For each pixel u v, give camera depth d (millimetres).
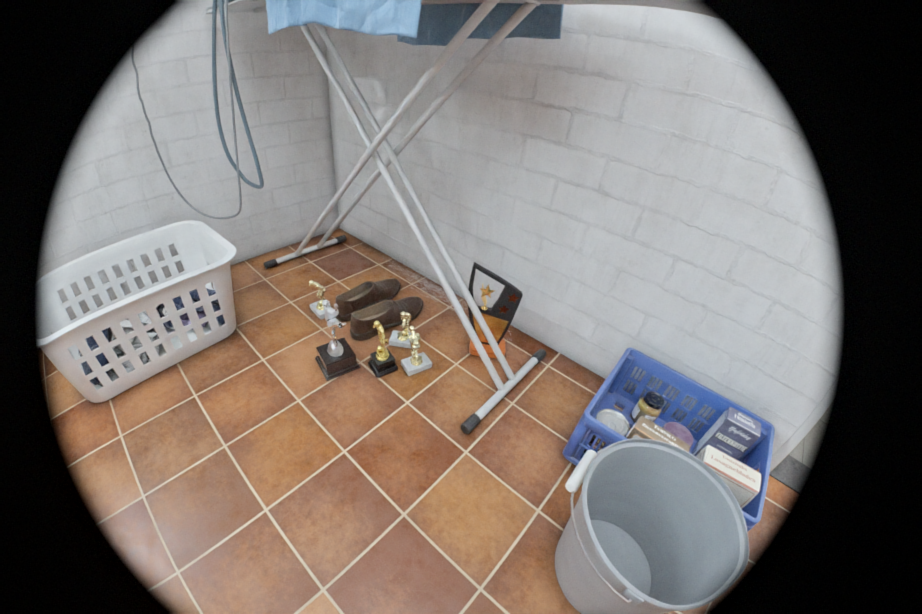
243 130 1182
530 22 714
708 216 684
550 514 706
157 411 818
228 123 1133
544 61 776
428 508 703
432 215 1244
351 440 815
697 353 811
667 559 576
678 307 804
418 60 1008
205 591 530
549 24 693
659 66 627
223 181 1214
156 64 878
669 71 620
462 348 1093
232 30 991
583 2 576
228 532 622
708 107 601
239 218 1323
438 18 837
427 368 1010
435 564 618
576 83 752
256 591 548
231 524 635
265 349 1027
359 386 945
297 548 618
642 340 901
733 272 690
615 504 658
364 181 1430
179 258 1100
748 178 604
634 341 918
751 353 721
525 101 852
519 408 924
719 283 719
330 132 1442
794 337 642
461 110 987
